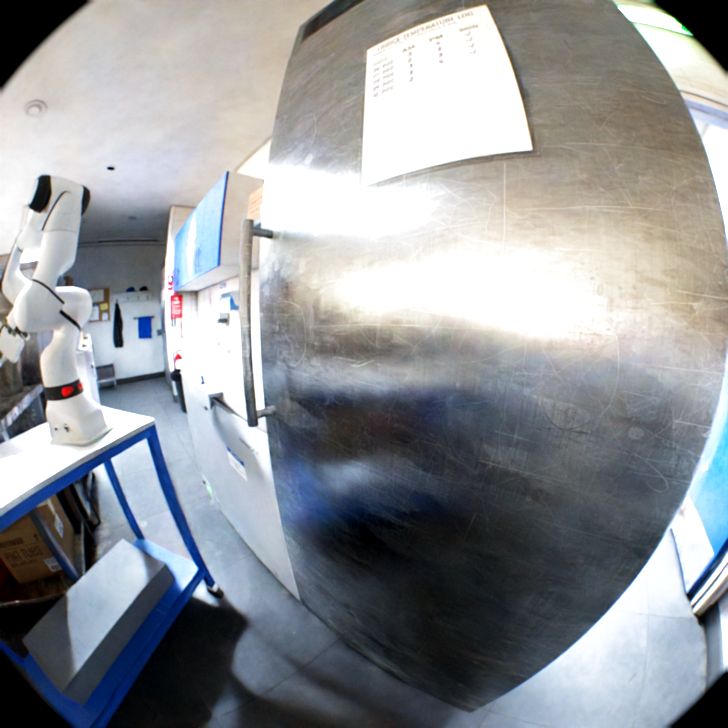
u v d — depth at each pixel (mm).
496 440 243
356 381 353
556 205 169
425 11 152
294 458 495
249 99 1063
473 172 209
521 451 227
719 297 85
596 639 440
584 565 180
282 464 535
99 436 432
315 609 637
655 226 115
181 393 2592
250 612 724
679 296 114
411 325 287
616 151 115
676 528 719
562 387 196
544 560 212
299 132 359
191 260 2032
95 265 2847
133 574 493
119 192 1678
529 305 205
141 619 395
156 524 1057
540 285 196
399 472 329
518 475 230
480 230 220
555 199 168
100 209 1827
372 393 338
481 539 263
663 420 135
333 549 471
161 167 1566
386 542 367
